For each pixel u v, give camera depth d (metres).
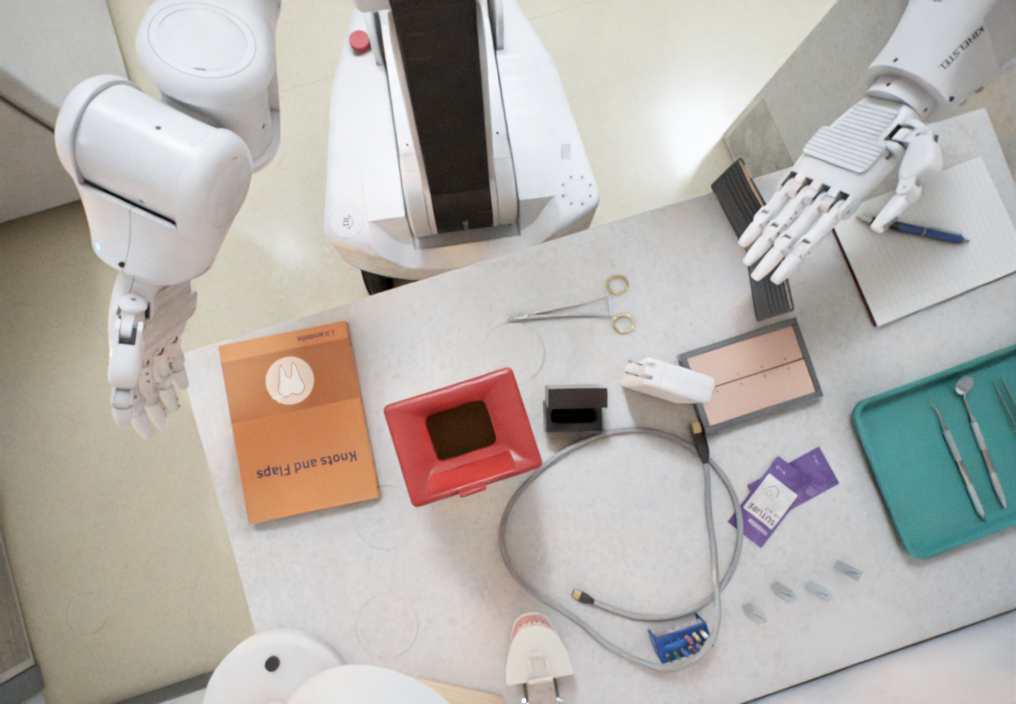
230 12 0.373
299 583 0.620
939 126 0.672
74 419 1.364
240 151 0.371
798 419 0.644
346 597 0.620
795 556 0.633
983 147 0.672
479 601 0.623
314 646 0.601
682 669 0.581
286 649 0.597
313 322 0.641
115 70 1.325
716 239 0.657
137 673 1.325
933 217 0.658
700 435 0.624
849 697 0.589
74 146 0.340
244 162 0.383
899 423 0.642
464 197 0.957
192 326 1.385
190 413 1.370
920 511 0.636
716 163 1.442
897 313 0.649
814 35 1.036
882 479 0.621
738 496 0.637
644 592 0.627
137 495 1.354
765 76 1.461
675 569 0.630
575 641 0.622
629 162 1.437
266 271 1.399
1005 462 0.642
